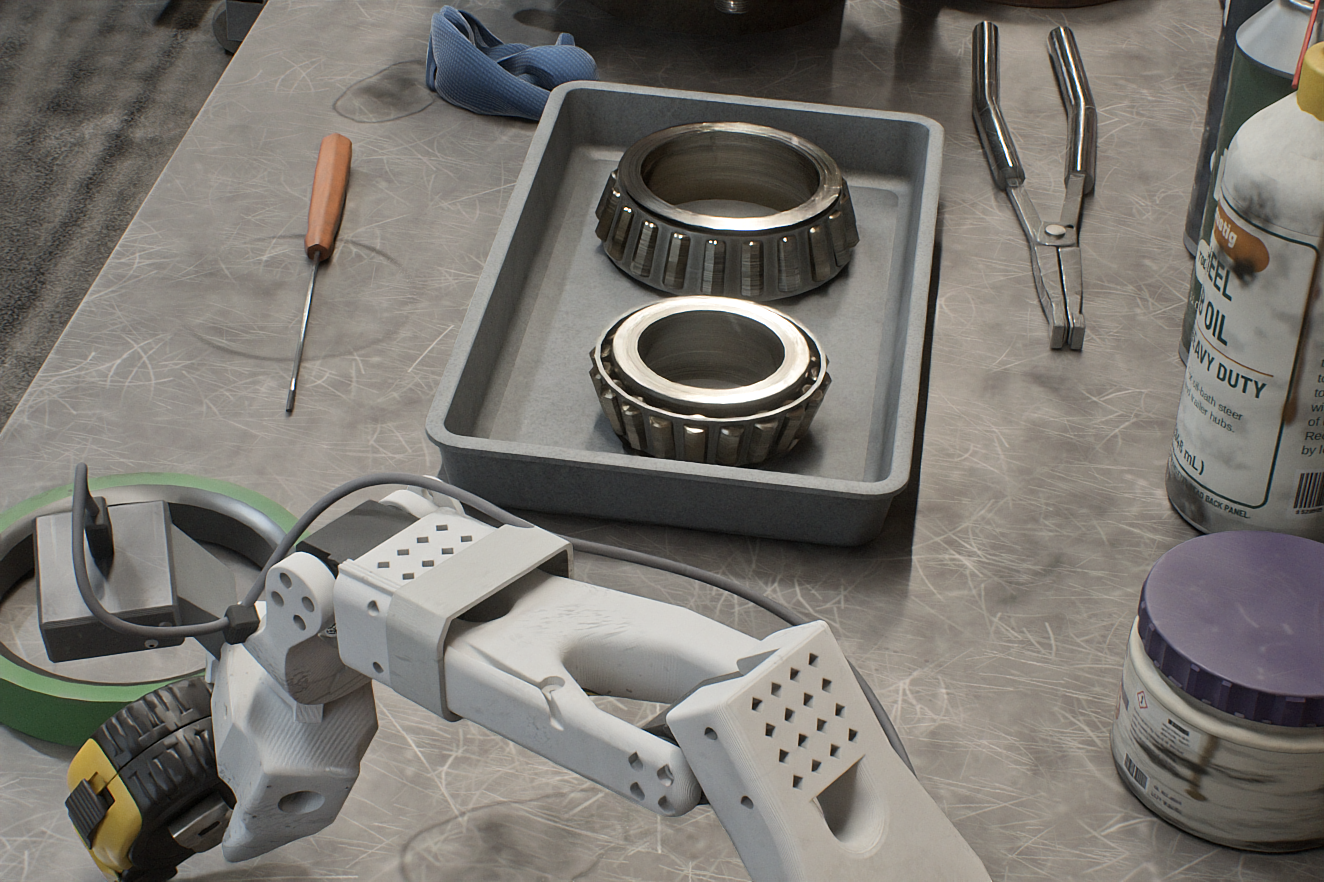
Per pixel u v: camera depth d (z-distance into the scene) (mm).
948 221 1360
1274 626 966
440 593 741
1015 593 1101
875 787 695
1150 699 971
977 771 1007
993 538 1132
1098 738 1026
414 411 1194
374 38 1507
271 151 1391
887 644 1069
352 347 1236
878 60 1512
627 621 743
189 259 1296
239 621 787
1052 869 964
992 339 1267
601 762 708
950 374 1239
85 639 801
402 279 1289
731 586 785
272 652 787
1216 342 1094
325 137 1370
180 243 1308
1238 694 941
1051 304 1272
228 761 830
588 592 757
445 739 1009
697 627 740
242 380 1209
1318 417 1087
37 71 3406
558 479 1113
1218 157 1196
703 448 1140
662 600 1086
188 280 1279
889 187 1378
